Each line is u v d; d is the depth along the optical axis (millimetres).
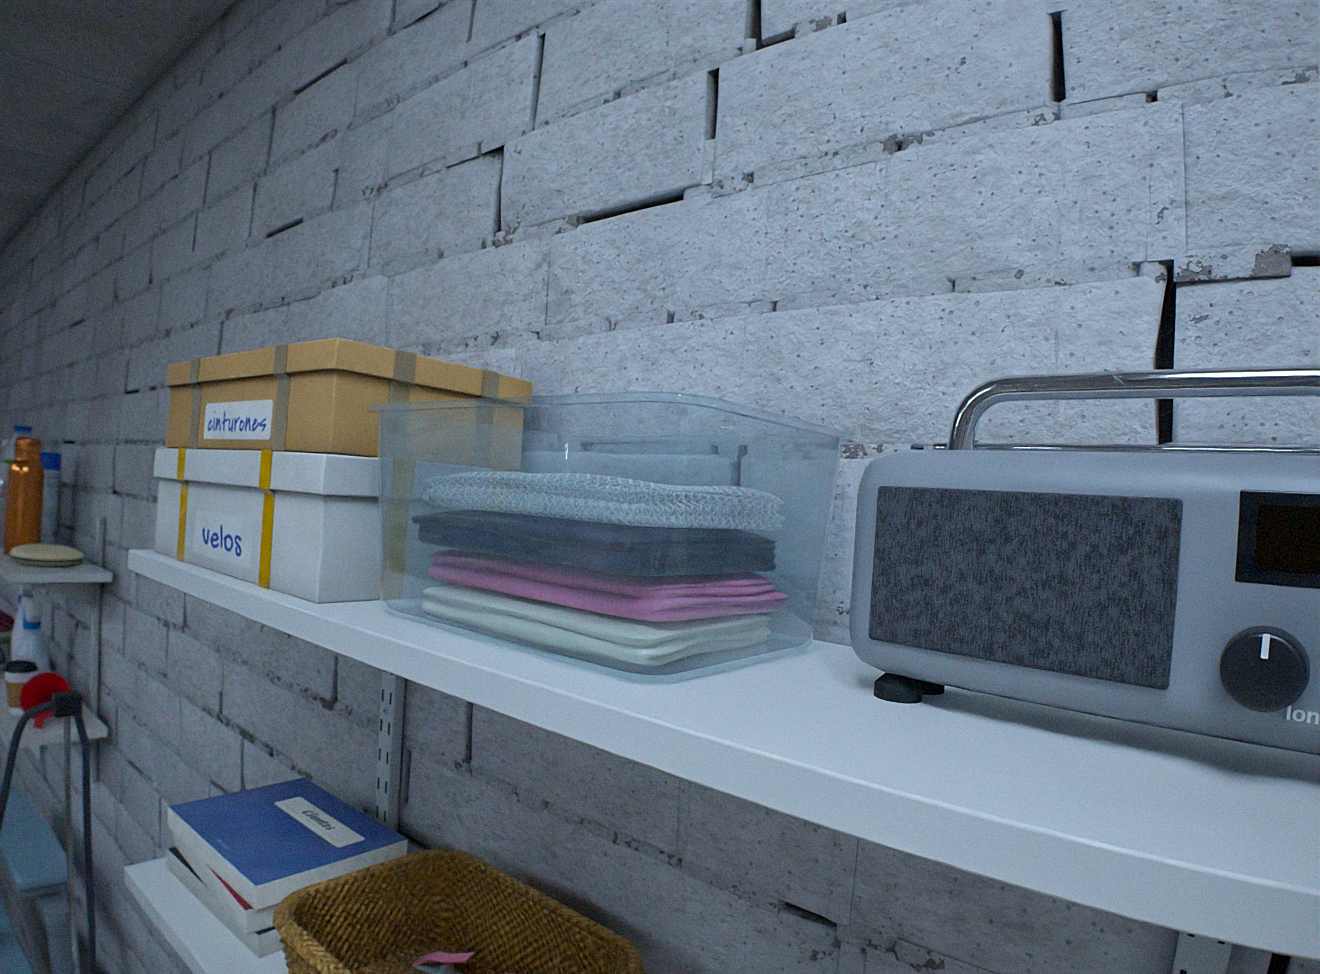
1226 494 250
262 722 1024
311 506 503
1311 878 165
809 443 522
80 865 1662
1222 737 255
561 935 566
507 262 735
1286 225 351
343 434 524
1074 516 282
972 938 433
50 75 1524
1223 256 369
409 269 844
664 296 610
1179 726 260
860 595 347
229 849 643
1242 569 244
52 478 1684
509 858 691
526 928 589
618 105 651
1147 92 396
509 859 691
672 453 596
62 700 1066
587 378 657
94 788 1572
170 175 1430
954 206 464
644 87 636
